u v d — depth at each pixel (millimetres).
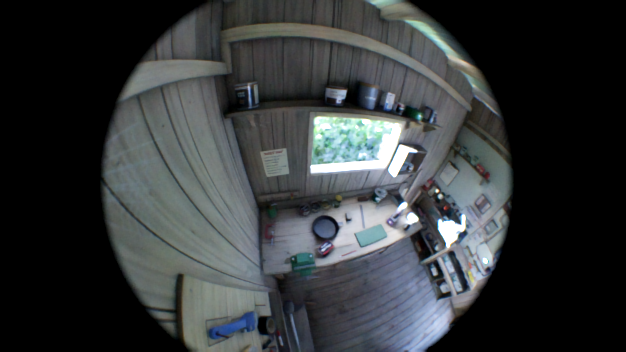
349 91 666
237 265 489
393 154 1094
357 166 1134
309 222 1158
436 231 1551
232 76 490
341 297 1309
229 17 259
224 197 509
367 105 609
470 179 948
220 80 433
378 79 620
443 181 1404
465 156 940
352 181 1231
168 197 195
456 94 630
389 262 1615
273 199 1184
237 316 284
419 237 1864
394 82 633
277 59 487
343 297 1308
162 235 156
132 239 82
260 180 1003
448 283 890
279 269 851
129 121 82
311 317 1121
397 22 326
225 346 141
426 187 1529
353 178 1204
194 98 276
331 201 1335
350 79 614
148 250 109
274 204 1122
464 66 323
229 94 550
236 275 446
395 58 486
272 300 743
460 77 522
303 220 1170
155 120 146
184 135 256
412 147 987
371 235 1054
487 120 564
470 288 515
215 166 450
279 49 452
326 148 1513
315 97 667
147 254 104
